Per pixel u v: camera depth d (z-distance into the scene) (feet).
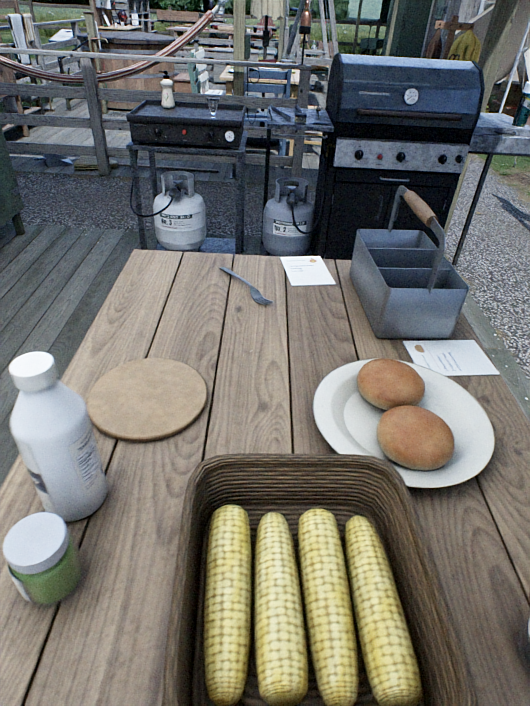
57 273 9.000
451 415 2.284
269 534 1.599
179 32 34.488
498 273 9.904
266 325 2.883
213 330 2.813
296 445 2.115
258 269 3.475
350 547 1.603
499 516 1.867
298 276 3.401
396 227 8.173
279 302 3.110
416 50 40.205
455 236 11.417
